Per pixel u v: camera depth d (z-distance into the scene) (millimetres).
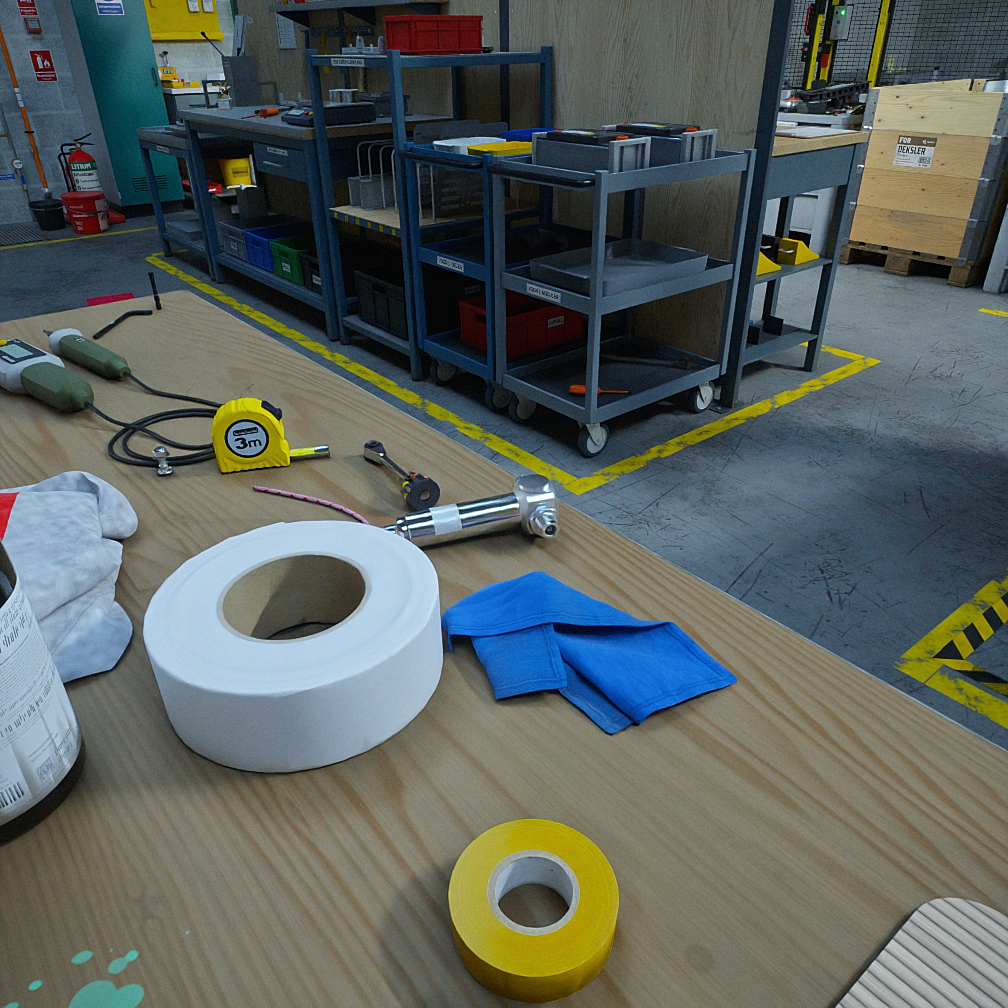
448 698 442
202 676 380
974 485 2473
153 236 5784
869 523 2290
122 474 676
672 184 2864
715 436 2798
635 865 352
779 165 2645
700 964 314
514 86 3313
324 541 480
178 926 330
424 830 368
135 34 5877
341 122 3379
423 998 304
